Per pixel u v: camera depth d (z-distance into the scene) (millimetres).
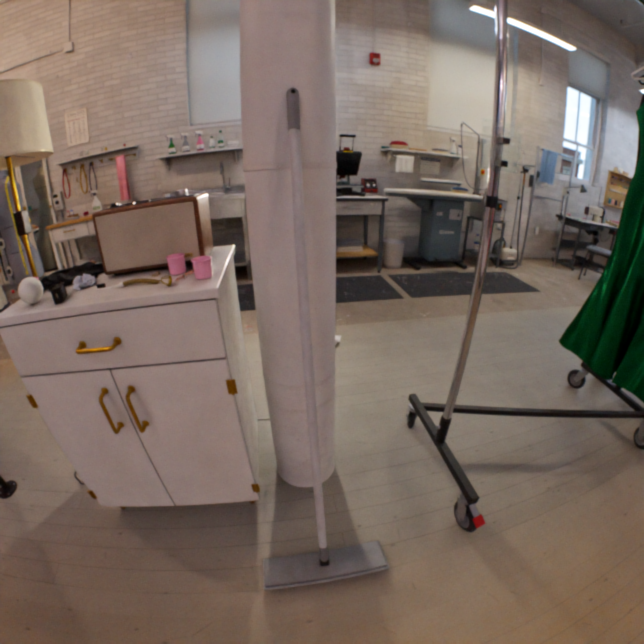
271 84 562
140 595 754
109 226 695
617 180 3978
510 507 1042
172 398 766
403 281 3242
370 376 1829
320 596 813
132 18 2128
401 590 820
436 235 3477
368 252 3466
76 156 2726
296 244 641
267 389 1020
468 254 4271
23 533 833
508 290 3094
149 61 2436
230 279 927
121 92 2527
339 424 1495
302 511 1090
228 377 767
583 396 1578
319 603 793
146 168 3012
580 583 722
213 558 907
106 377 701
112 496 917
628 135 3620
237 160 3184
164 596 767
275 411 1031
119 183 2924
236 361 915
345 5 2485
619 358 1203
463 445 1347
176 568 859
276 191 679
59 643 545
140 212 699
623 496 971
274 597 806
